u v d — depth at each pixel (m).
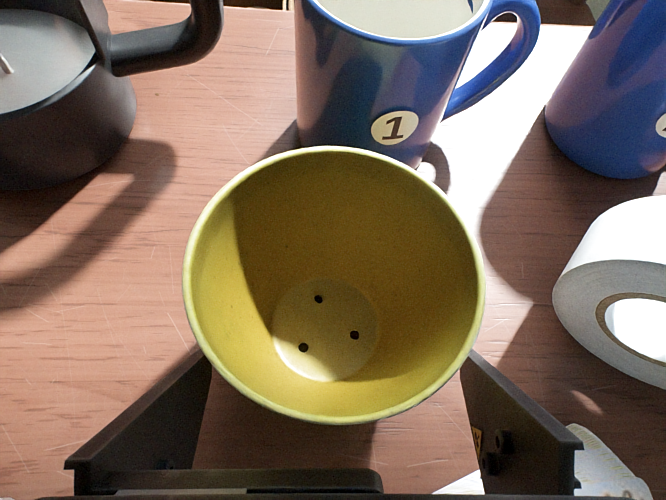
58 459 0.191
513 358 0.224
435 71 0.188
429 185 0.176
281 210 0.198
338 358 0.213
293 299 0.223
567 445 0.093
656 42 0.207
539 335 0.230
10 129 0.203
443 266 0.185
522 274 0.244
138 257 0.231
